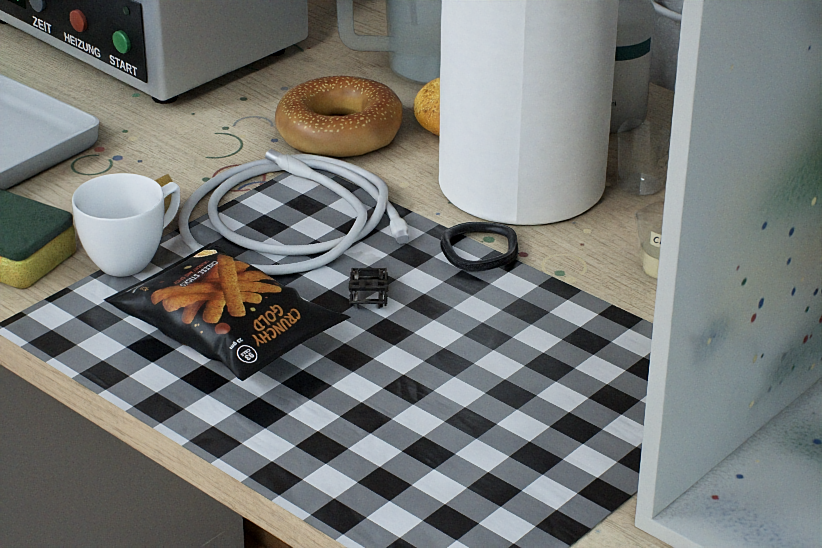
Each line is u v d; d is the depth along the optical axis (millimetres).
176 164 1495
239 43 1592
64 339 1290
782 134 1060
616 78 1511
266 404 1229
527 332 1300
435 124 1521
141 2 1516
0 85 1579
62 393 1274
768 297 1128
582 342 1290
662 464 1102
